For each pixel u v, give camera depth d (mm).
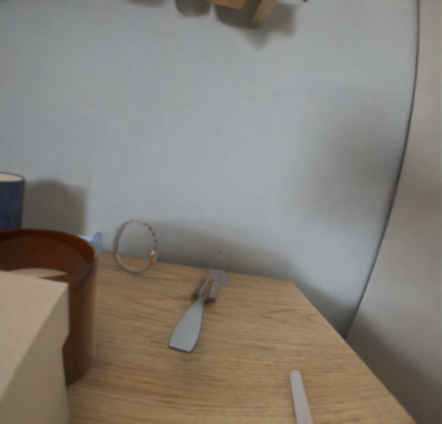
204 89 343
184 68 333
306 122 373
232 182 379
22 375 54
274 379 182
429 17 312
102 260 325
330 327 277
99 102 326
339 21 341
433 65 321
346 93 371
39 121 318
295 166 386
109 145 342
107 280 278
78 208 355
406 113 393
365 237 433
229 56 337
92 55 309
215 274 364
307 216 407
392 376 325
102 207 360
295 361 208
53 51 297
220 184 377
